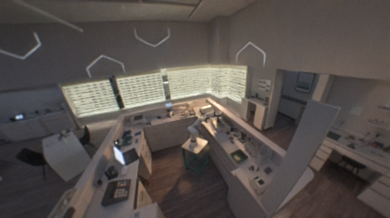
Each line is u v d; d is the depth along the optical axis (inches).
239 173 53.84
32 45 107.62
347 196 61.07
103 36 134.67
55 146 81.87
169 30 165.50
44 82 123.83
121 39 144.74
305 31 76.51
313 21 70.26
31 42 106.41
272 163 57.10
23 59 108.11
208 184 81.17
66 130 102.68
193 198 71.74
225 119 98.74
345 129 73.51
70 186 76.24
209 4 116.41
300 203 62.04
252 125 153.70
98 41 134.34
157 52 171.08
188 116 115.08
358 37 52.91
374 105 58.74
